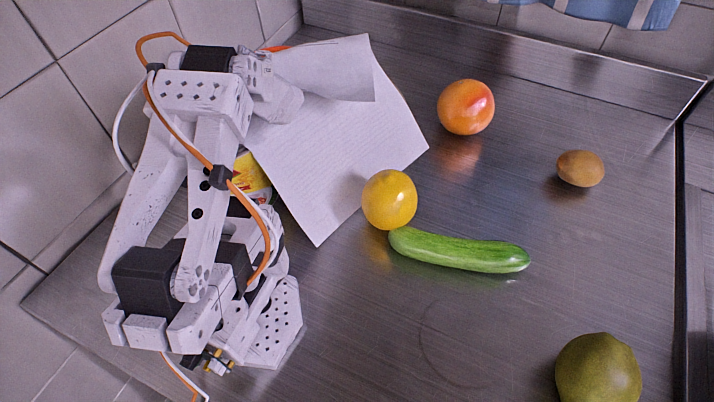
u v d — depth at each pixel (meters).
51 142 0.395
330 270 0.431
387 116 0.498
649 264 0.432
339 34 0.705
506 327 0.393
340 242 0.452
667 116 0.568
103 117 0.438
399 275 0.427
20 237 0.399
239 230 0.282
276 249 0.245
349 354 0.379
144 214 0.220
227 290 0.245
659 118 0.571
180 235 0.273
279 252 0.349
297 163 0.432
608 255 0.439
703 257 0.437
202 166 0.221
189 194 0.215
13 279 0.409
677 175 0.527
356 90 0.413
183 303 0.215
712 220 0.469
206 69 0.240
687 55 0.513
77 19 0.377
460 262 0.409
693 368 0.367
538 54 0.583
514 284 0.420
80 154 0.428
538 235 0.455
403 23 0.640
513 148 0.537
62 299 0.413
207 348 0.337
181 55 0.247
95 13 0.391
